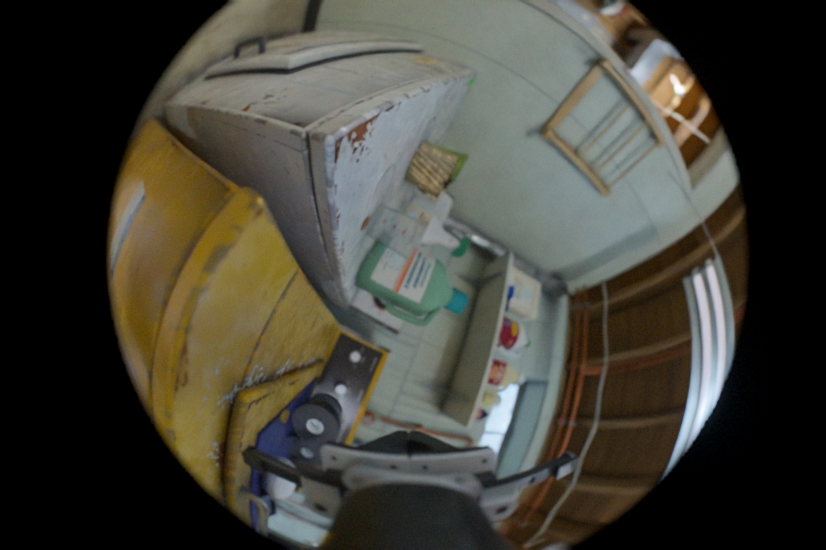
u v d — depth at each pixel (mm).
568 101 433
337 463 52
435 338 848
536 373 930
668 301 556
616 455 314
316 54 145
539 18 223
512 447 797
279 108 102
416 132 279
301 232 225
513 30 307
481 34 361
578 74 336
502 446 837
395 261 468
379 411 631
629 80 215
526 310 881
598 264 964
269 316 120
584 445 581
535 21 241
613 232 752
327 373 454
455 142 776
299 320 187
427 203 851
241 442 54
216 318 56
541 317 1110
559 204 808
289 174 136
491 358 645
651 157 371
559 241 980
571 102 430
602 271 988
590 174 576
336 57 182
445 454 64
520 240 1101
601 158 535
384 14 338
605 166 548
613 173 547
